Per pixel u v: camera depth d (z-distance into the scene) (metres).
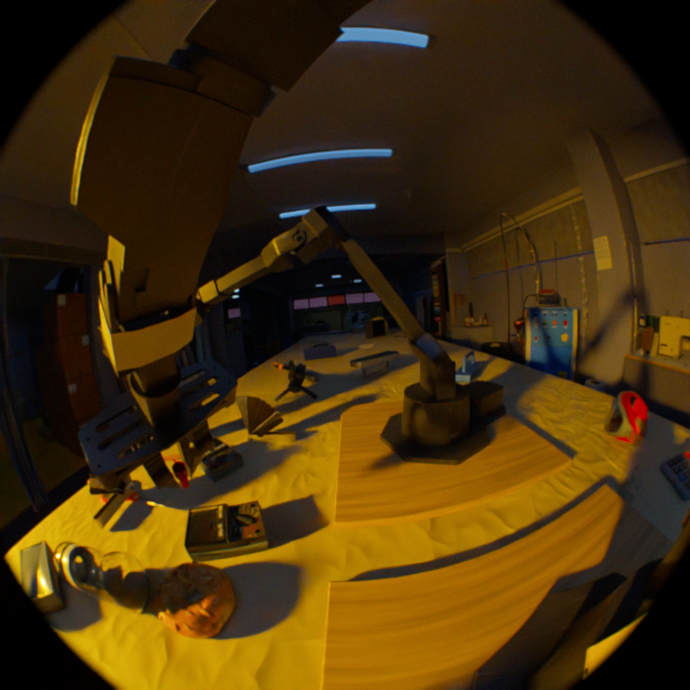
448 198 2.279
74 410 1.200
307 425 0.534
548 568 0.096
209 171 0.061
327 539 0.218
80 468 1.098
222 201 0.078
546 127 0.750
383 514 0.236
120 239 0.051
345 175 1.837
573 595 0.050
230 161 0.064
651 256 0.498
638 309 0.652
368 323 2.219
